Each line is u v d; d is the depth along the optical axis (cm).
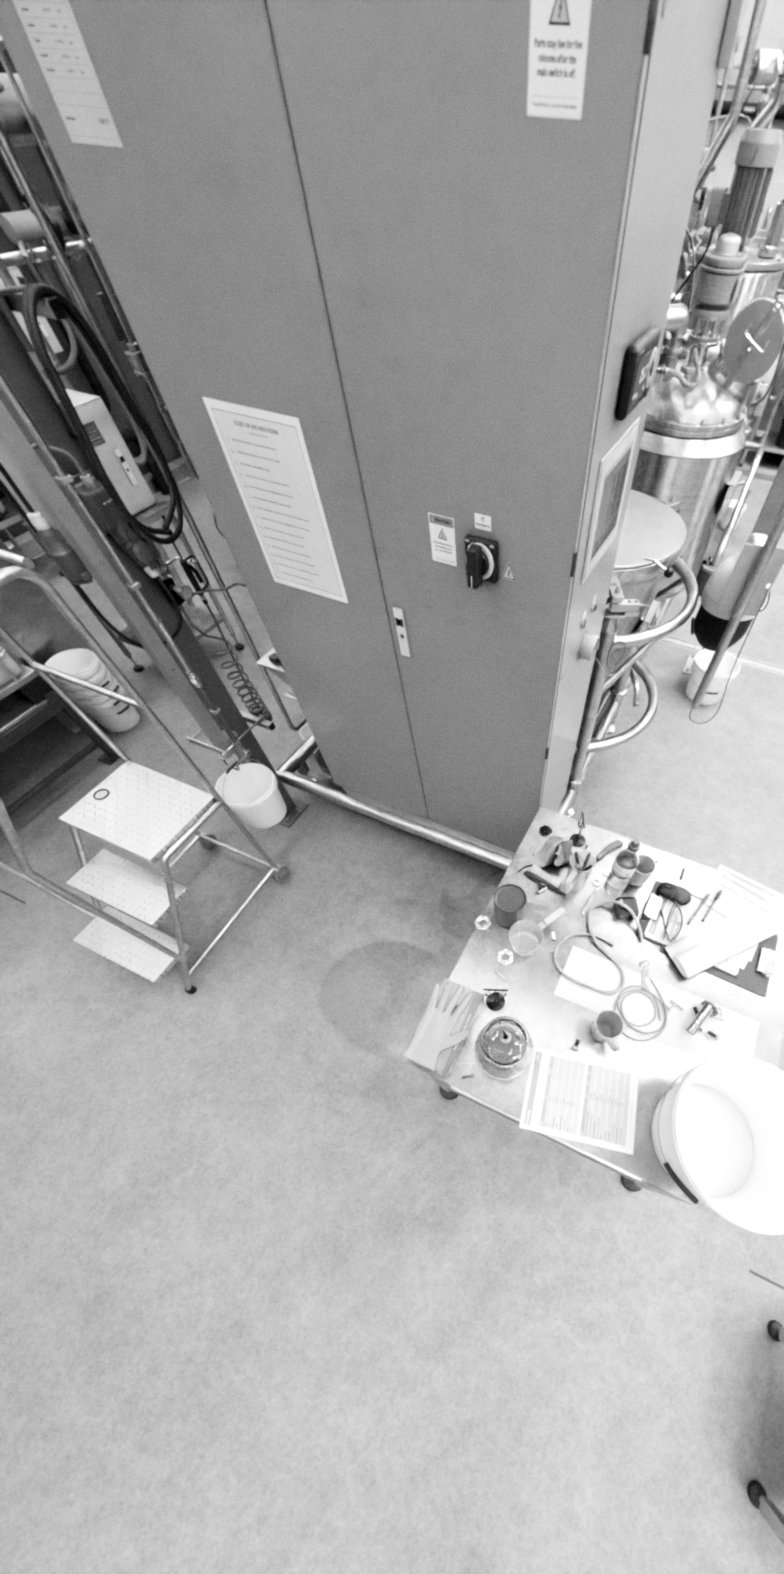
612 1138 112.9
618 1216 182.6
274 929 238.5
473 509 107.8
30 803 273.6
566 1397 157.1
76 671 285.1
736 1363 162.6
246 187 80.8
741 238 179.4
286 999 220.9
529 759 168.2
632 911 139.4
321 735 211.6
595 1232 179.9
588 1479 148.1
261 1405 154.1
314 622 157.0
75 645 286.9
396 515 116.3
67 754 293.4
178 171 82.6
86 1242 173.8
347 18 63.8
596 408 85.8
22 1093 197.8
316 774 291.2
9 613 254.4
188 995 220.5
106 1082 200.9
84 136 83.9
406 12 61.6
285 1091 201.2
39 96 82.1
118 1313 164.3
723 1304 170.4
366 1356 160.7
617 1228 180.7
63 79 79.3
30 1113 194.2
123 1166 185.9
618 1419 154.9
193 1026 213.5
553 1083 118.7
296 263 86.1
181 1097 198.9
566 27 58.1
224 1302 166.6
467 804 208.4
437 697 161.9
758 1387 159.7
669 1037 125.3
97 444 238.1
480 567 113.5
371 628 149.0
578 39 58.4
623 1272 174.1
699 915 143.2
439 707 165.5
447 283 80.2
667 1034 125.7
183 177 83.0
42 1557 137.3
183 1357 159.2
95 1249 172.8
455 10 60.1
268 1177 185.6
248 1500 143.9
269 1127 194.3
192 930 236.9
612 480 109.2
